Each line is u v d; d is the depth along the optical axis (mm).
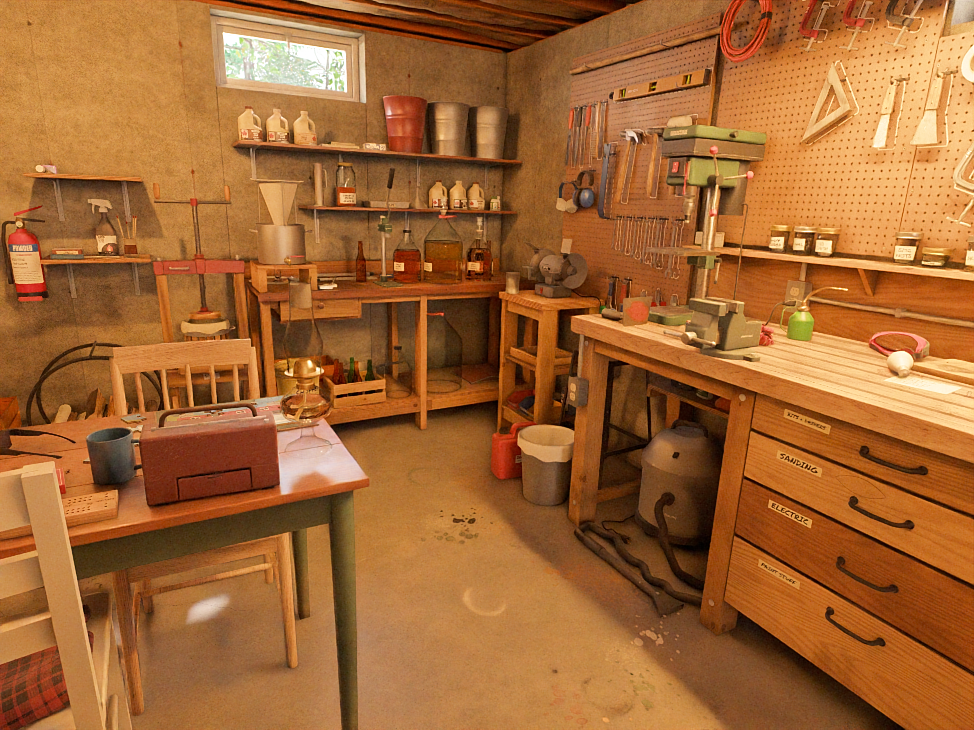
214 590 2048
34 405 3061
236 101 3160
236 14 3091
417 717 1571
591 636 1888
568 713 1598
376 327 3850
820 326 2152
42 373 2863
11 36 2676
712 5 2439
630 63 2842
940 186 1800
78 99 2843
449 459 3151
